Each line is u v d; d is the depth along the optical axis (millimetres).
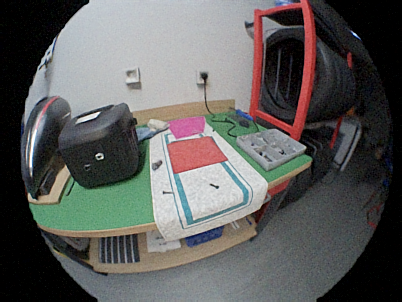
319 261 585
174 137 584
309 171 789
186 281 643
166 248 683
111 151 286
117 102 646
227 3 532
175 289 577
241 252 841
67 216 206
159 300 472
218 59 740
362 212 763
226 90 872
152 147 517
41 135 220
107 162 290
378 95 1339
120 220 247
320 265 545
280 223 1024
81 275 361
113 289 428
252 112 864
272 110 757
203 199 309
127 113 355
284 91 916
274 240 891
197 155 461
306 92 459
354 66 1552
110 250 615
